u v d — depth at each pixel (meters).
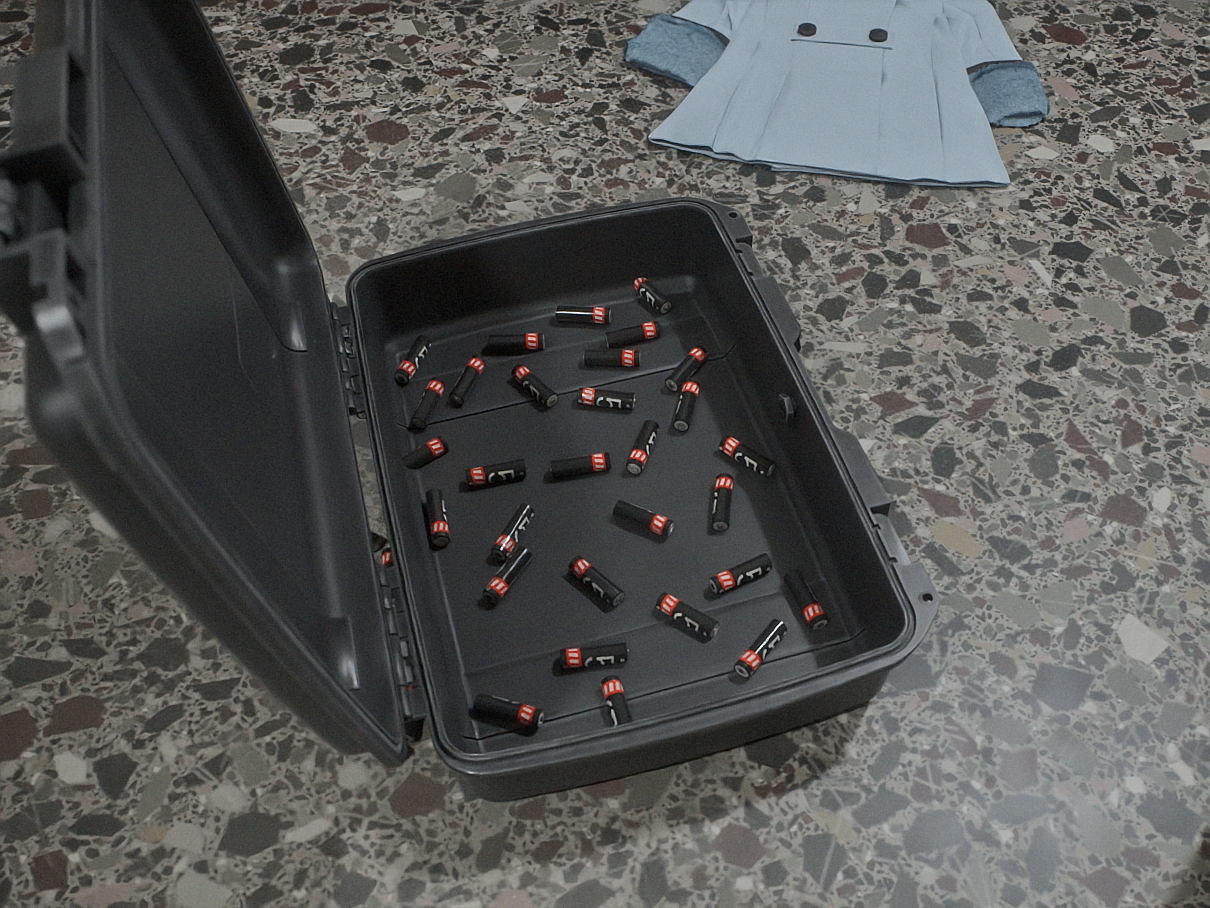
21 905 0.683
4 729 0.752
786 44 1.214
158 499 0.379
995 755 0.745
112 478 0.385
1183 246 1.045
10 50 1.221
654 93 1.182
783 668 0.766
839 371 0.949
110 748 0.744
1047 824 0.717
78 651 0.787
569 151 1.123
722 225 0.906
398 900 0.687
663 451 0.877
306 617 0.629
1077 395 0.934
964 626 0.803
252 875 0.695
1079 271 1.024
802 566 0.812
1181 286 1.013
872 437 0.906
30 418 0.370
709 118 1.129
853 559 0.764
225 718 0.757
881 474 0.884
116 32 0.615
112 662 0.782
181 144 0.681
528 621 0.792
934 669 0.783
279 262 0.840
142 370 0.492
